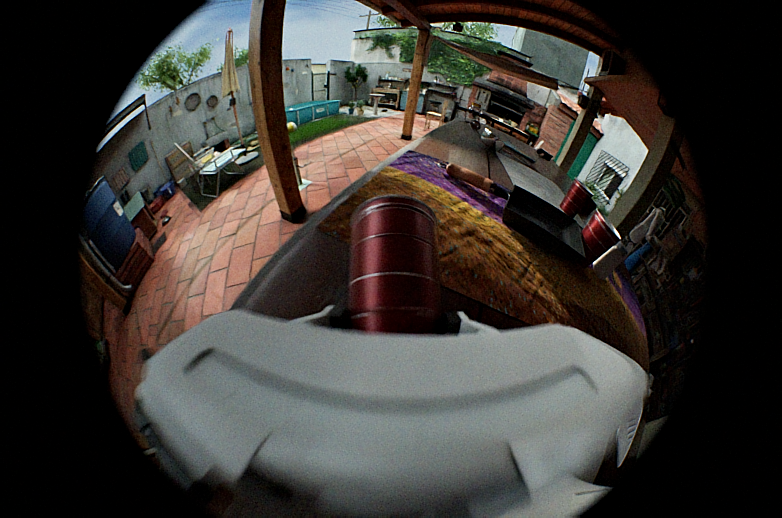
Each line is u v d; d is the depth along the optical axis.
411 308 0.107
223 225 1.204
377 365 0.053
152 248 0.838
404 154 0.425
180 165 1.466
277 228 1.249
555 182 0.638
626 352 0.133
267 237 1.184
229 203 1.389
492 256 0.241
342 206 0.266
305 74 3.313
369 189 0.302
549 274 0.239
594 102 0.694
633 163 1.119
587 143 2.717
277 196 1.126
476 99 3.848
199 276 0.871
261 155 2.150
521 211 0.325
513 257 0.247
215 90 1.416
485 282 0.213
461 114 4.995
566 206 0.400
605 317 0.191
